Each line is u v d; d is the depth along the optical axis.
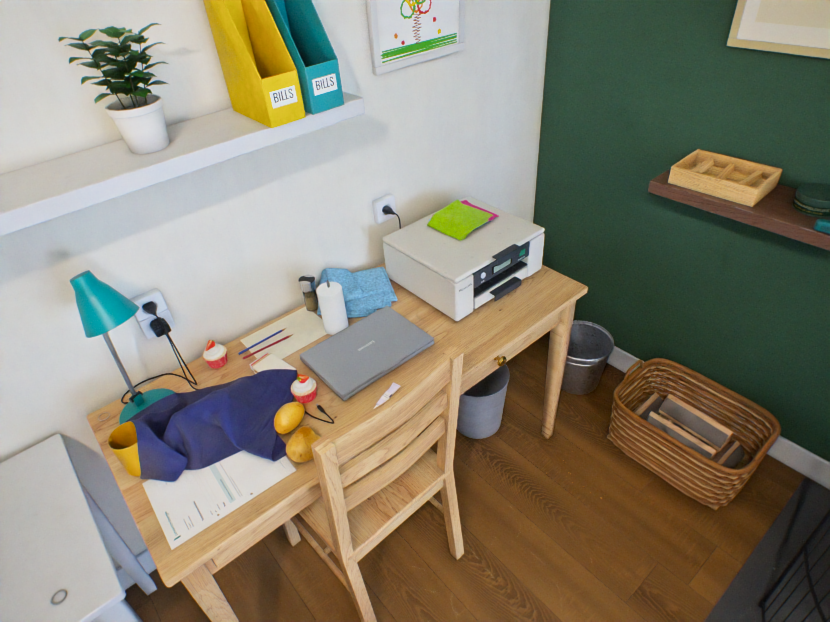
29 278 1.232
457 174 2.006
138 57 1.046
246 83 1.204
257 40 1.258
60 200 1.010
